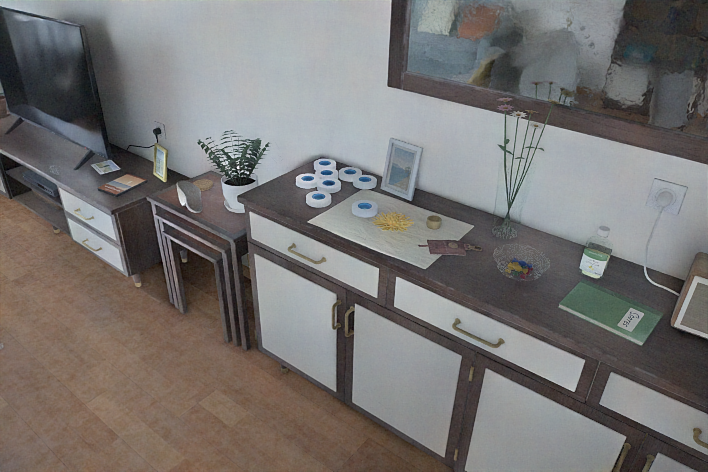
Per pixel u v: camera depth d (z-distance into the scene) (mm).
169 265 2517
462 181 1841
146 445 1983
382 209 1795
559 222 1684
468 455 1692
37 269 2902
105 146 2718
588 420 1357
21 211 3433
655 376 1184
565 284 1466
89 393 2184
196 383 2247
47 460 1913
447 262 1545
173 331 2513
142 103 2849
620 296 1405
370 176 1966
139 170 2799
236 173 2327
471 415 1617
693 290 1234
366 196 1869
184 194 2251
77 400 2151
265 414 2120
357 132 2035
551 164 1625
